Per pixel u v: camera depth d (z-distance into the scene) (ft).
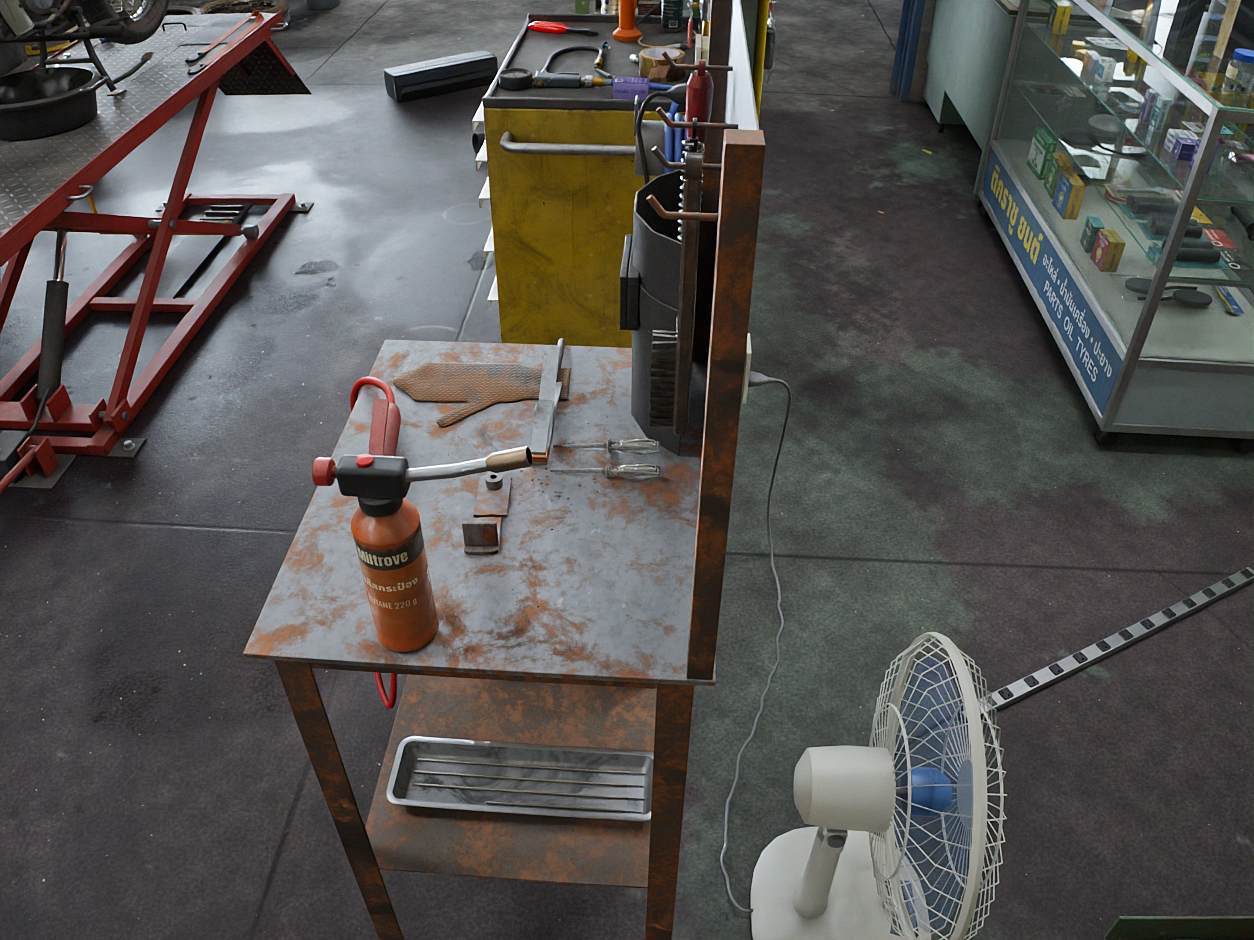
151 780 5.875
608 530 3.836
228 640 6.757
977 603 7.075
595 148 6.467
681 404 3.214
